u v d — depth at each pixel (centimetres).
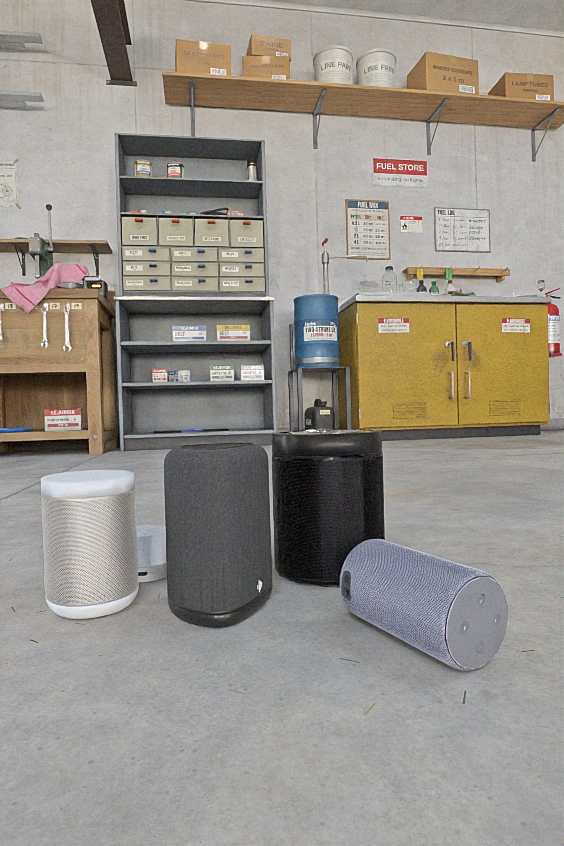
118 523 56.3
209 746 33.9
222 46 319.3
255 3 350.1
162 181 321.2
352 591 50.4
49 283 283.6
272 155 355.1
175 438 307.7
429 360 322.9
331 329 318.8
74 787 30.4
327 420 318.8
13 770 31.9
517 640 47.8
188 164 345.0
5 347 273.2
